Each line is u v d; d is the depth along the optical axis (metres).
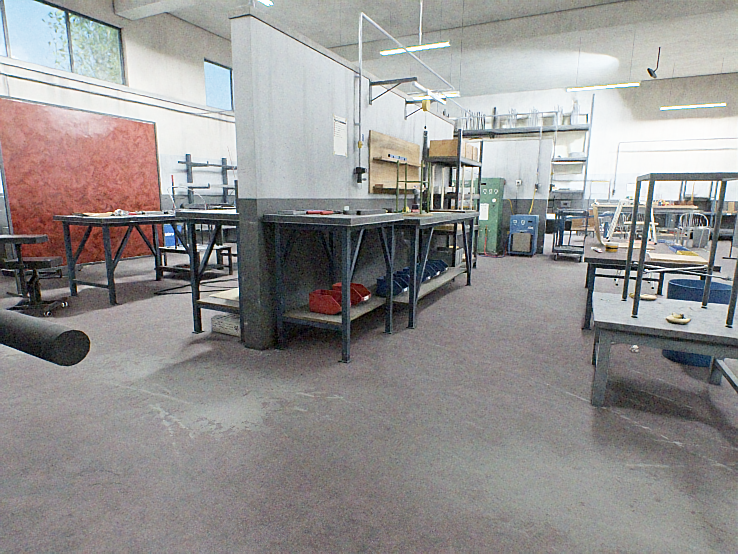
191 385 2.346
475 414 2.073
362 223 2.604
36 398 2.177
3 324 0.423
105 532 1.326
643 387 2.392
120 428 1.910
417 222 3.199
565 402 2.206
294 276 3.127
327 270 3.527
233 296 3.286
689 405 2.190
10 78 5.584
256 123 2.631
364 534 1.331
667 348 2.004
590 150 12.176
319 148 3.262
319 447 1.786
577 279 5.535
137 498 1.475
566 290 4.870
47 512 1.405
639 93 11.467
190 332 3.237
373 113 3.999
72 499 1.466
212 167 8.698
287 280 3.056
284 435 1.871
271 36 2.679
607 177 12.099
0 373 2.469
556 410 2.122
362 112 3.809
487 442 1.838
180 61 7.812
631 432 1.931
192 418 2.003
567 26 7.203
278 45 2.744
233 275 5.511
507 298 4.450
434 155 5.259
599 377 2.145
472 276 5.650
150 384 2.352
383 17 7.565
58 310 3.790
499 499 1.492
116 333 3.193
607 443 1.842
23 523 1.358
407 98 4.654
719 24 7.684
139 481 1.562
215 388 2.314
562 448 1.801
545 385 2.402
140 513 1.406
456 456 1.736
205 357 2.749
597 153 12.113
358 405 2.147
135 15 6.746
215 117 8.649
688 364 2.720
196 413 2.049
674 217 11.564
